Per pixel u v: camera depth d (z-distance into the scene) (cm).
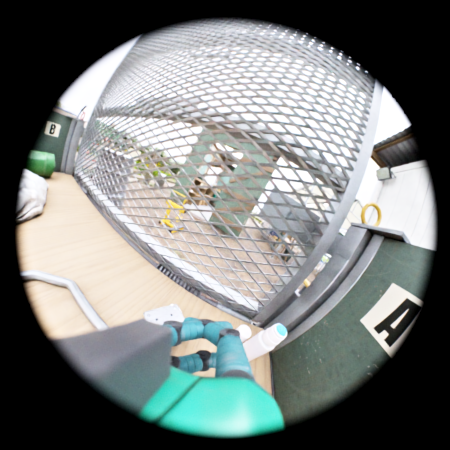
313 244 17.9
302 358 10.2
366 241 11.5
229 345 5.1
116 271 17.5
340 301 11.4
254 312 22.7
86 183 30.8
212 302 24.7
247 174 18.2
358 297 9.1
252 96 15.0
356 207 217.3
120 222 27.5
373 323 5.6
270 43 9.9
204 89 16.1
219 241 207.6
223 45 11.9
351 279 11.5
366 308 7.3
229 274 128.7
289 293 20.2
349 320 8.5
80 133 26.7
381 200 77.0
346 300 10.6
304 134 14.7
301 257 18.8
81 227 18.7
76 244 14.8
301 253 21.0
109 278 15.3
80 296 8.7
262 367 12.9
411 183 40.5
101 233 22.2
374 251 9.6
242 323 21.7
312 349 10.1
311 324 13.4
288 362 11.5
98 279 13.6
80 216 20.8
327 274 15.5
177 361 6.0
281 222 21.7
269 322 23.9
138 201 181.1
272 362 14.1
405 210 46.4
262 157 235.5
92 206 27.6
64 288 8.1
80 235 17.1
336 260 15.0
